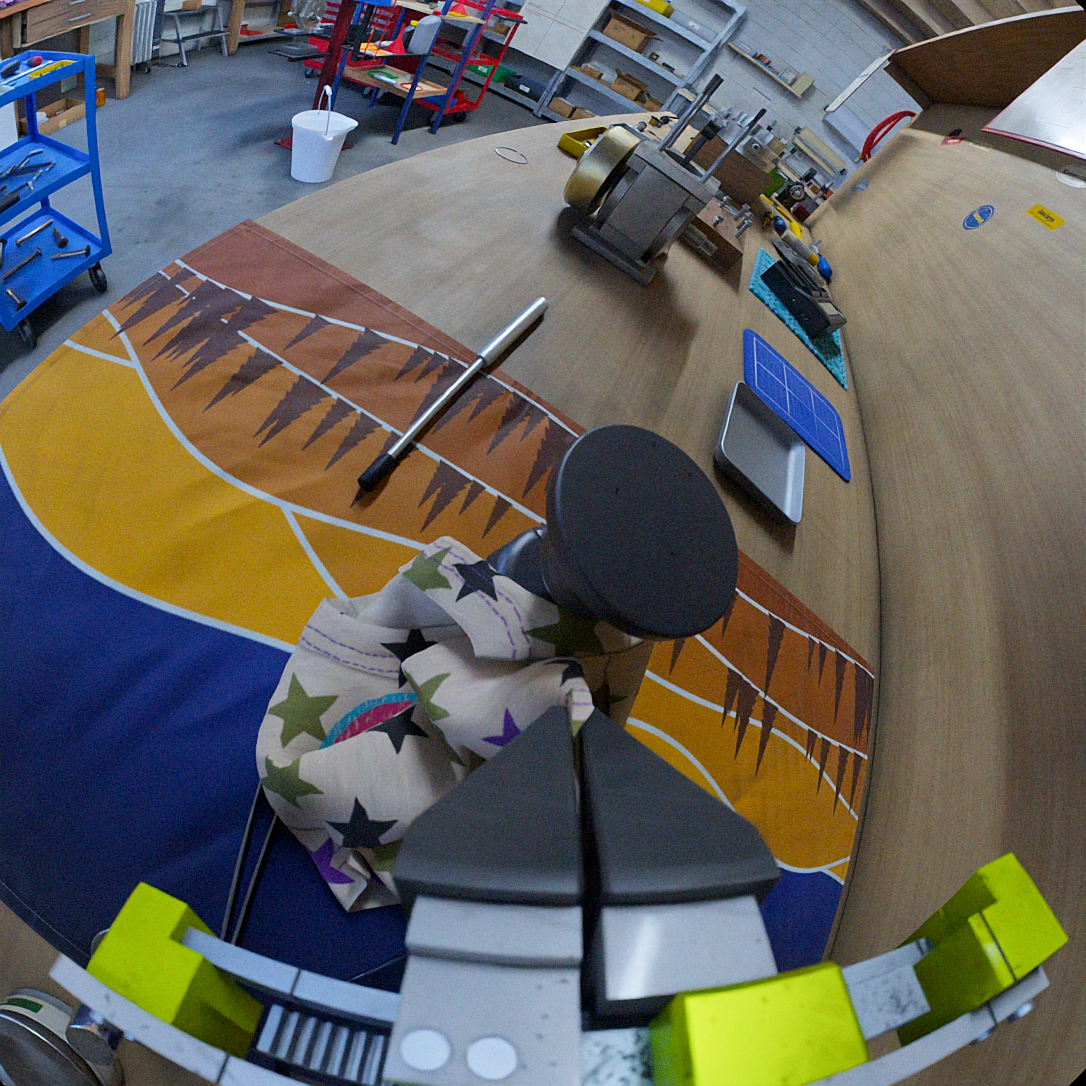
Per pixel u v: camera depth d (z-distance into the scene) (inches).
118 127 45.50
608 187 14.66
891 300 23.88
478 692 5.86
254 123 60.86
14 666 4.17
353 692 6.53
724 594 5.24
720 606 5.14
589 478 4.97
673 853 2.24
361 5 47.38
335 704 6.28
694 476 5.80
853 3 52.92
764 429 15.42
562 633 6.18
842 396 21.93
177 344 7.36
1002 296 14.04
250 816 5.20
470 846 2.28
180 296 7.70
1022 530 10.40
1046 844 5.14
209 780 5.29
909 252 23.66
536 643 6.12
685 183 12.59
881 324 24.00
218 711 5.76
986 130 6.99
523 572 6.91
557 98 110.49
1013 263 13.49
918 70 22.10
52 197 35.61
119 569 5.68
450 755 6.17
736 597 11.45
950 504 14.10
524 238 13.81
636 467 5.36
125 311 6.95
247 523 7.01
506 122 103.30
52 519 5.23
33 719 4.09
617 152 12.76
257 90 66.43
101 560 5.55
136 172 44.81
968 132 19.13
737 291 20.47
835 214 40.74
